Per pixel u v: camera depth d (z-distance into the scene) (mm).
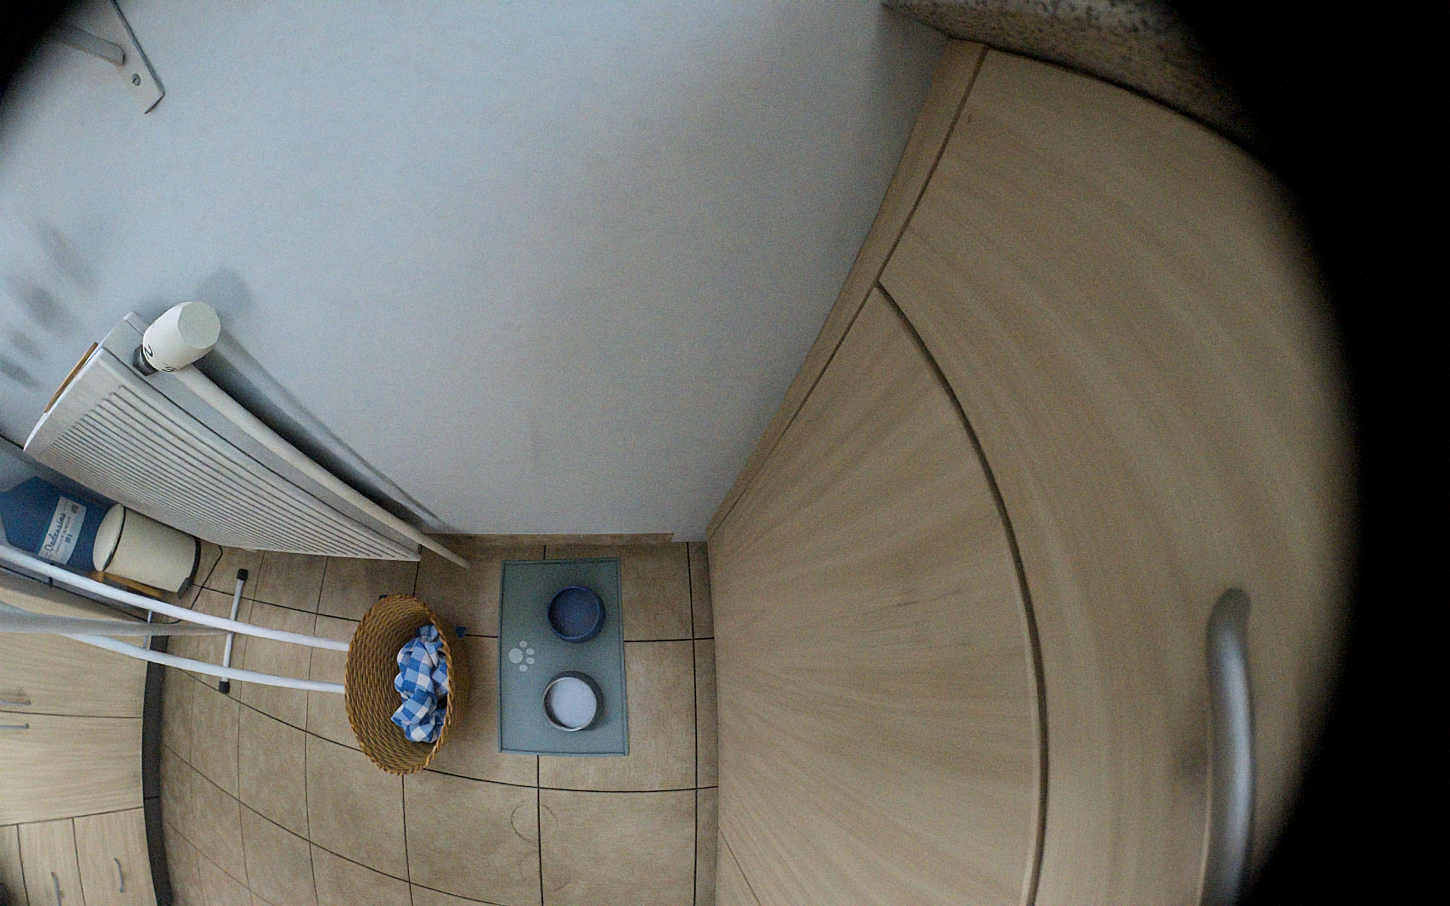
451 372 286
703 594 739
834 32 57
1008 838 53
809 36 62
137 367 117
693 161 134
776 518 350
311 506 358
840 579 228
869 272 165
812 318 229
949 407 124
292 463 292
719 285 212
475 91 93
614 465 457
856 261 174
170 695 555
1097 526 53
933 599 135
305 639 544
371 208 139
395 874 452
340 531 450
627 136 123
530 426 372
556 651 692
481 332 247
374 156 111
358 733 485
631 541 765
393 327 230
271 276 157
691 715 634
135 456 194
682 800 557
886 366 167
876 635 180
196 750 496
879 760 151
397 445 394
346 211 136
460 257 185
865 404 193
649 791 570
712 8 59
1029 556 82
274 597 733
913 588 151
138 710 416
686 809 548
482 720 632
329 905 373
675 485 514
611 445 411
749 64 82
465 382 300
